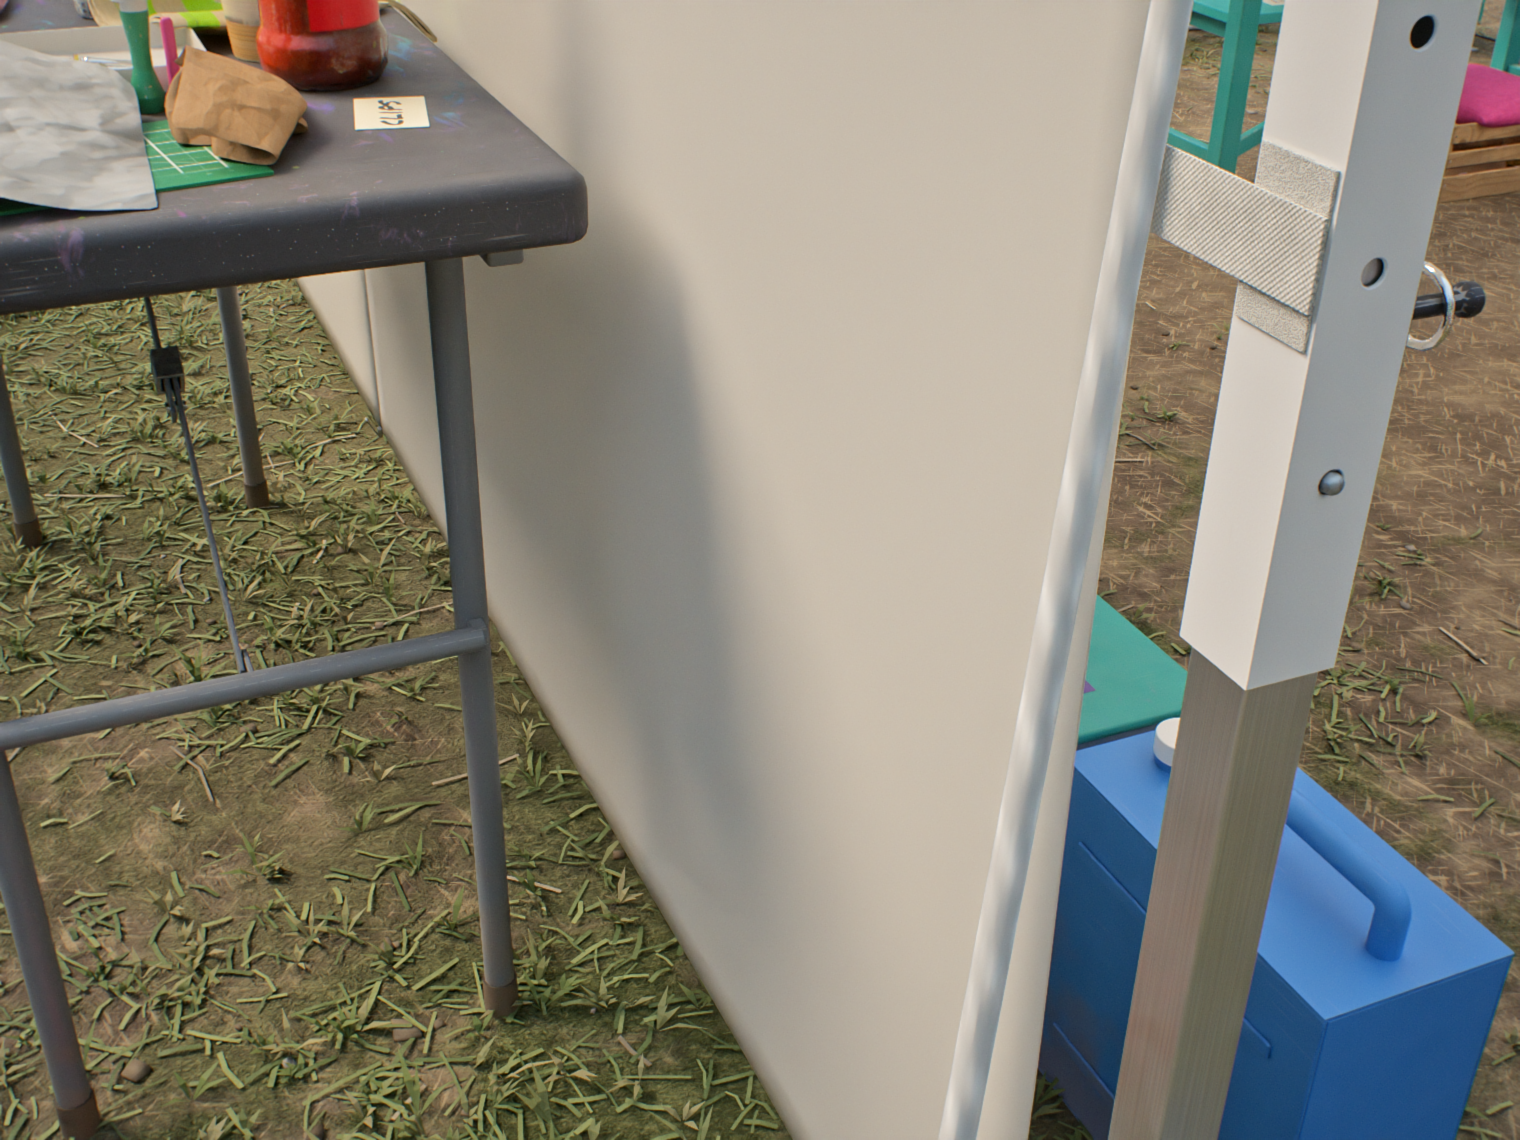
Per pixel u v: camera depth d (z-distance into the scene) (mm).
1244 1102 1137
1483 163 3358
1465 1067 1137
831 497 908
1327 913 1123
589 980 1482
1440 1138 1169
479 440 1632
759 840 1119
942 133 730
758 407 973
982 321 729
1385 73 517
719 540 1073
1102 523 671
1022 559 735
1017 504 730
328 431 2398
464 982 1477
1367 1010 1055
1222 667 635
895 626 865
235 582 2043
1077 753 1269
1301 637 623
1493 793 1733
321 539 2136
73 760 1738
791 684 1015
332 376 2559
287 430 2371
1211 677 648
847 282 839
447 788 1709
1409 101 525
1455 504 2271
